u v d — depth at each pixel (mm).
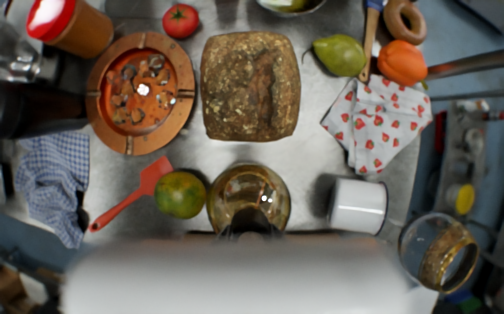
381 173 383
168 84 343
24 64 304
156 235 385
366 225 304
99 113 321
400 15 335
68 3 184
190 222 383
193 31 313
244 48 263
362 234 401
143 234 384
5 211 365
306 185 380
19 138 195
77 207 371
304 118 362
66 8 184
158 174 361
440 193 1114
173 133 332
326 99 359
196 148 363
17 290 1045
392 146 353
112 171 363
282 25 336
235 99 272
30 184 331
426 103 349
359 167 362
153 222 380
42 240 1315
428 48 1200
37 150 332
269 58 274
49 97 228
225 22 332
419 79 295
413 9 302
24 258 1341
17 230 1294
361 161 360
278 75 268
